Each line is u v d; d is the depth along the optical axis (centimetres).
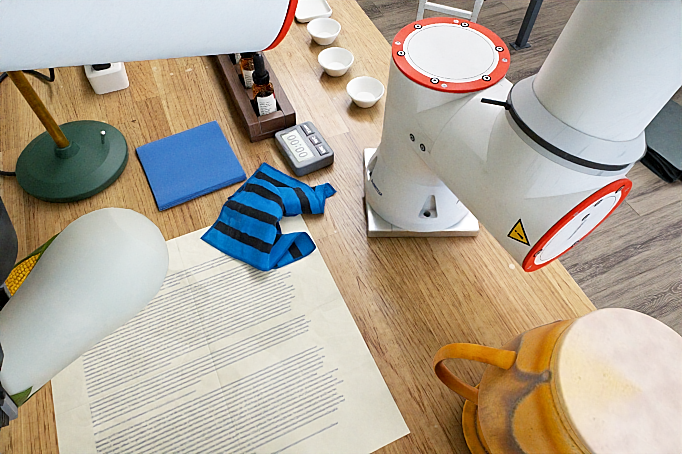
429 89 43.5
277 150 69.2
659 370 31.0
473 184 42.6
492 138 40.6
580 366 30.4
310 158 65.8
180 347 52.2
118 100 74.6
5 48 13.2
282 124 69.4
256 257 56.4
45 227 60.9
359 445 46.9
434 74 44.1
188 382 50.1
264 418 48.2
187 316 54.3
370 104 73.3
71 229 30.6
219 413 48.4
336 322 54.2
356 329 53.8
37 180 62.5
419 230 59.2
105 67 72.9
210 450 46.5
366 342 53.0
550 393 30.7
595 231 171.1
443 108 44.3
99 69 72.8
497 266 58.8
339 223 62.0
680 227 172.8
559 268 58.8
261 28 17.0
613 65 31.0
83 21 13.5
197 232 60.8
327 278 57.4
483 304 55.8
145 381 50.1
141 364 51.1
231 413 48.4
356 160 68.3
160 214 62.3
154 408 48.6
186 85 76.9
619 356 31.1
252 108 68.9
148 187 64.9
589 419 28.8
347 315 54.7
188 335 53.0
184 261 58.4
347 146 69.9
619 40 30.1
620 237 169.8
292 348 52.4
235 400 49.2
